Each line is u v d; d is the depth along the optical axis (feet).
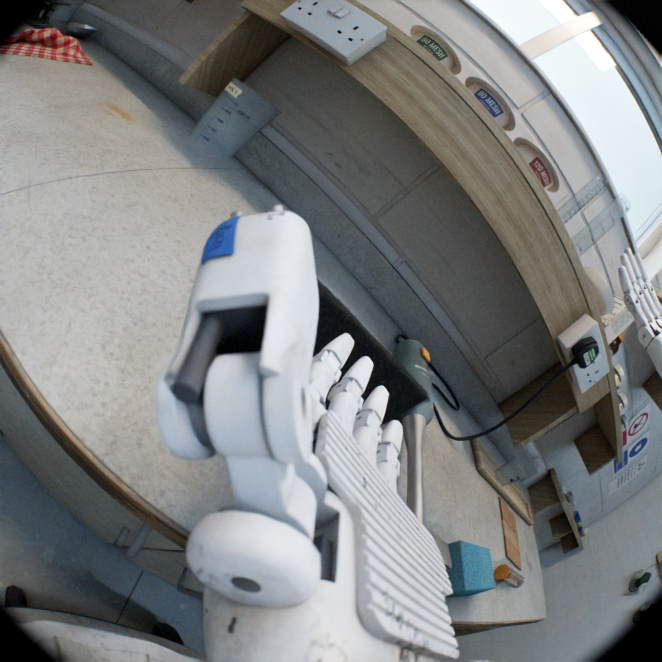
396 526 0.197
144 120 1.194
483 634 3.109
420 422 1.124
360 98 1.652
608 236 1.619
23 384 0.335
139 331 0.611
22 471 1.478
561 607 2.377
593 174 1.444
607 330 1.594
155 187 0.964
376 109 1.673
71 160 0.640
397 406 0.880
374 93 1.137
